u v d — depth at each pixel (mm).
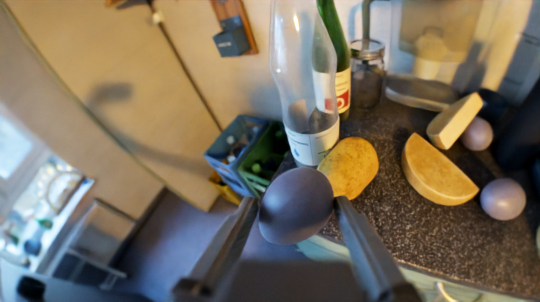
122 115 675
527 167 163
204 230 1226
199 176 1183
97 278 839
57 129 713
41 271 601
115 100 630
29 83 505
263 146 809
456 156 233
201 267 71
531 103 118
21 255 567
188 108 985
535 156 148
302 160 270
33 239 627
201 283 60
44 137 647
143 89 731
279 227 129
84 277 766
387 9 311
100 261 956
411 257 173
